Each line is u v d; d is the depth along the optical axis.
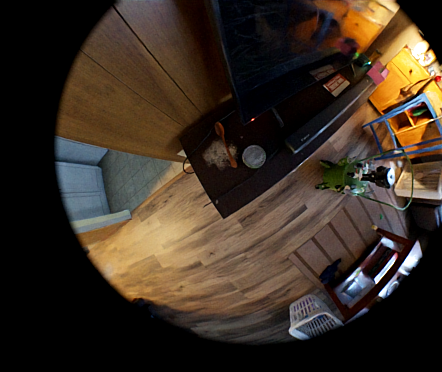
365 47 0.372
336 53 0.289
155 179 0.963
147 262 0.702
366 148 1.004
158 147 0.420
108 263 0.600
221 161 0.407
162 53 0.176
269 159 0.405
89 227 0.371
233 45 0.122
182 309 0.540
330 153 1.003
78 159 0.668
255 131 0.433
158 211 0.878
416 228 0.661
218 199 0.372
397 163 0.938
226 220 0.873
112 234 0.742
